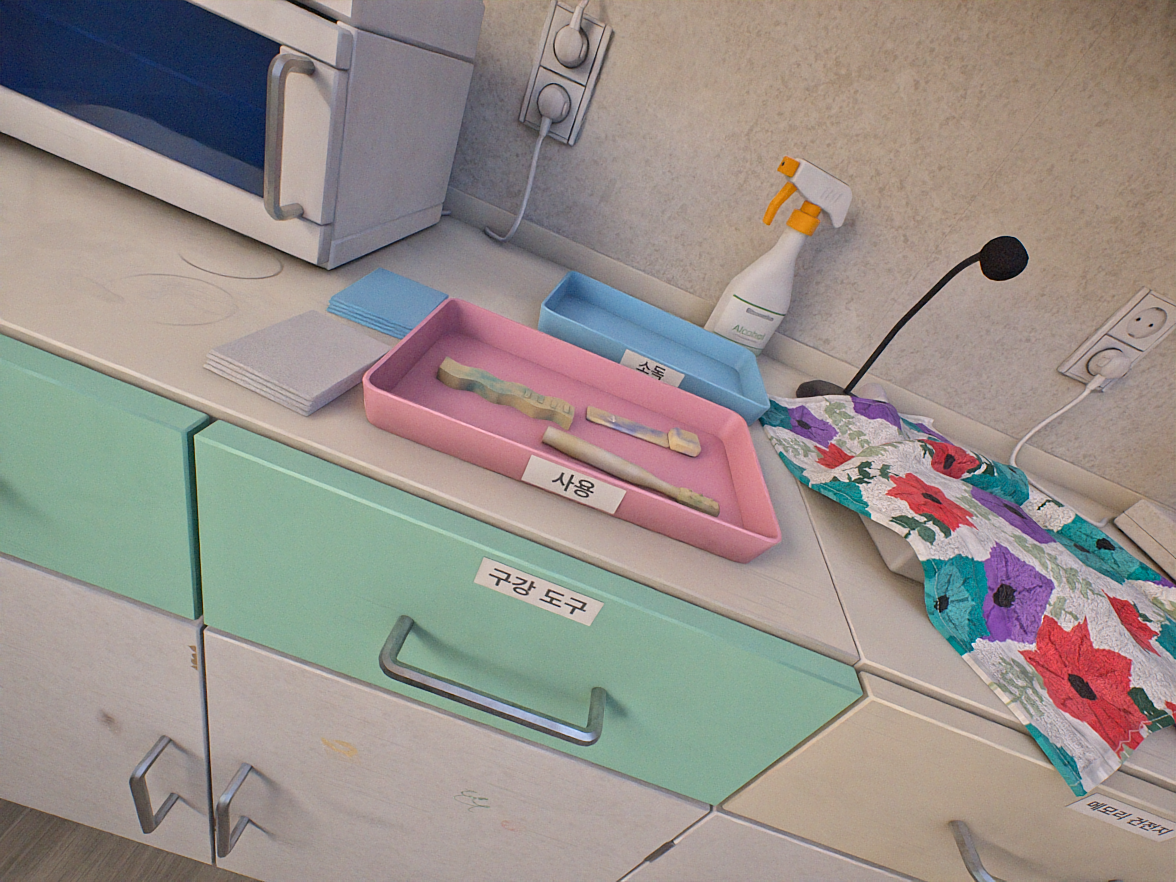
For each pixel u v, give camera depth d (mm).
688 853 418
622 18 556
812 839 378
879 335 693
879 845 368
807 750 320
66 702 433
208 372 284
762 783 347
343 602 307
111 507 291
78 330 273
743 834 388
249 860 584
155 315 305
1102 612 371
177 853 608
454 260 557
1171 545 620
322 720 387
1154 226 587
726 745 329
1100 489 751
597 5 553
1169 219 581
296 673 357
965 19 519
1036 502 514
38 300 279
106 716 436
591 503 306
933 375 711
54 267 305
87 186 392
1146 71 520
